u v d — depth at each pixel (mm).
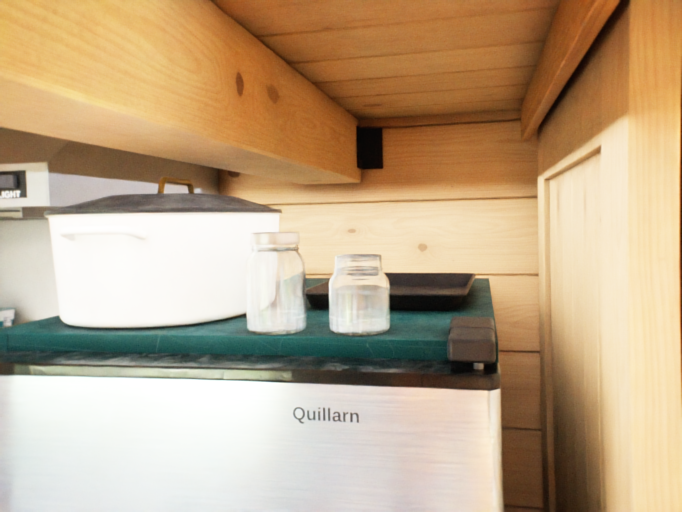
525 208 1325
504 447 1356
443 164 1359
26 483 673
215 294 779
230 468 621
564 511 1012
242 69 704
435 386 573
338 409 594
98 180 1018
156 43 519
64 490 663
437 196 1365
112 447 649
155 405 637
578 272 800
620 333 514
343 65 903
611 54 540
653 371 484
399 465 583
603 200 575
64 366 657
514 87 1086
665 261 479
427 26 732
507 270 1339
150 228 733
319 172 1079
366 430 588
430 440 577
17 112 470
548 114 1031
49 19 394
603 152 574
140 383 639
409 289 1088
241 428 617
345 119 1239
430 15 692
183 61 565
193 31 586
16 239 1602
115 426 647
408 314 813
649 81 476
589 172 713
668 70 473
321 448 599
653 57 475
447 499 576
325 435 598
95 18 440
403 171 1379
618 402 529
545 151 1080
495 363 610
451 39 787
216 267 777
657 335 482
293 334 687
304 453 603
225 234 785
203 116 603
